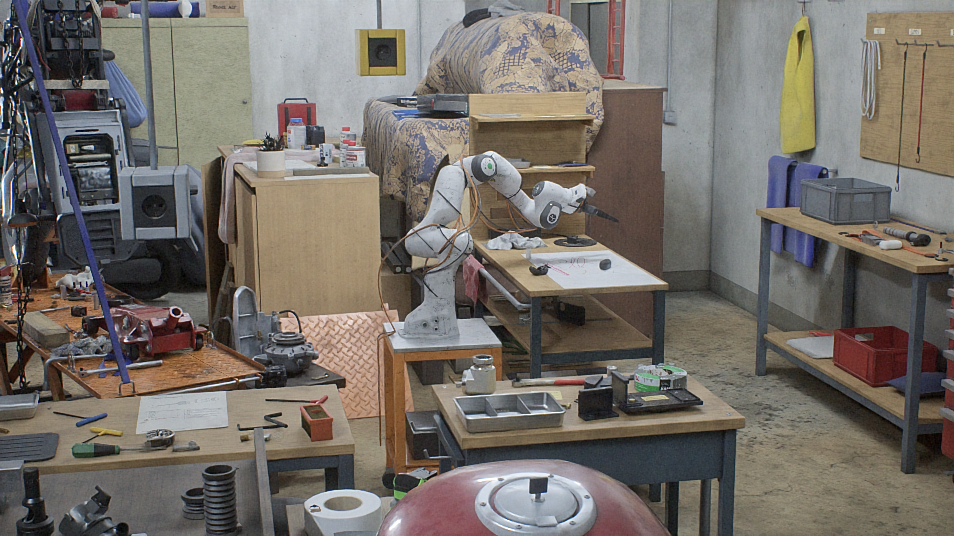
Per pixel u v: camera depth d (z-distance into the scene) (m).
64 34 4.654
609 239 6.710
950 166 5.476
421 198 6.079
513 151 5.477
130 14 8.612
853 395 5.441
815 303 6.835
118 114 4.776
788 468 5.073
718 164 8.091
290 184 5.823
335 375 4.934
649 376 3.250
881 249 5.146
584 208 4.950
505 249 5.246
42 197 4.587
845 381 5.507
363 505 2.559
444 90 7.584
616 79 7.462
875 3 6.064
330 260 5.945
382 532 1.817
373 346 5.922
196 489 2.394
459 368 6.450
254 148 6.621
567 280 4.637
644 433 3.003
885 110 5.992
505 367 5.248
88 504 2.134
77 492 2.489
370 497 2.599
